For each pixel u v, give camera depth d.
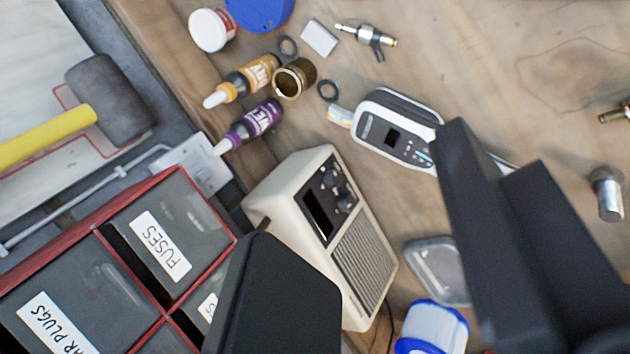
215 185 0.552
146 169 0.526
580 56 0.355
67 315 0.411
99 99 0.404
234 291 0.073
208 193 0.541
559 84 0.377
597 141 0.384
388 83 0.479
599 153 0.389
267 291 0.077
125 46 0.556
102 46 0.533
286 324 0.076
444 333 0.592
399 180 0.548
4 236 0.399
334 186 0.525
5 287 0.266
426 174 0.518
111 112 0.408
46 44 0.446
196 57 0.610
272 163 0.655
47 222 0.423
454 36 0.408
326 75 0.522
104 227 0.462
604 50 0.343
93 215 0.395
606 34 0.336
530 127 0.413
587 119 0.379
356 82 0.503
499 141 0.440
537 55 0.374
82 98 0.407
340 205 0.535
